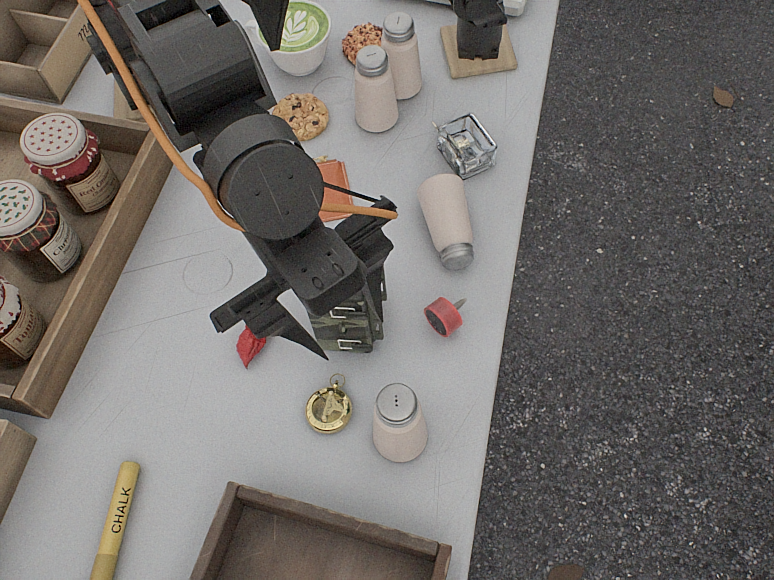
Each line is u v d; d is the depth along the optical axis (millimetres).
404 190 912
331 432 759
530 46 1018
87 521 735
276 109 965
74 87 1015
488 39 965
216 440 768
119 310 847
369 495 734
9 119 945
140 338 829
